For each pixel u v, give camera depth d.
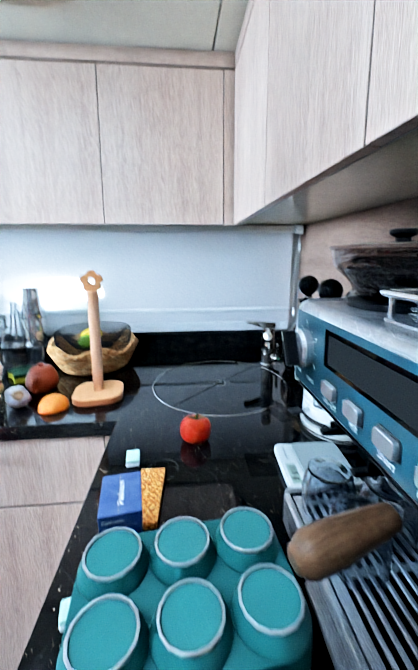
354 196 0.658
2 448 0.748
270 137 0.607
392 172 0.468
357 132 0.309
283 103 0.527
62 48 0.929
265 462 0.597
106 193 1.007
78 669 0.212
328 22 0.364
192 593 0.260
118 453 0.626
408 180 0.519
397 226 0.724
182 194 1.028
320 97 0.389
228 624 0.242
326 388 0.308
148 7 0.797
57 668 0.221
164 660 0.222
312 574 0.219
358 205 0.777
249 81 0.781
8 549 0.794
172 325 1.307
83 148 0.979
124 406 0.821
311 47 0.412
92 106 0.962
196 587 0.265
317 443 0.622
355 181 0.525
